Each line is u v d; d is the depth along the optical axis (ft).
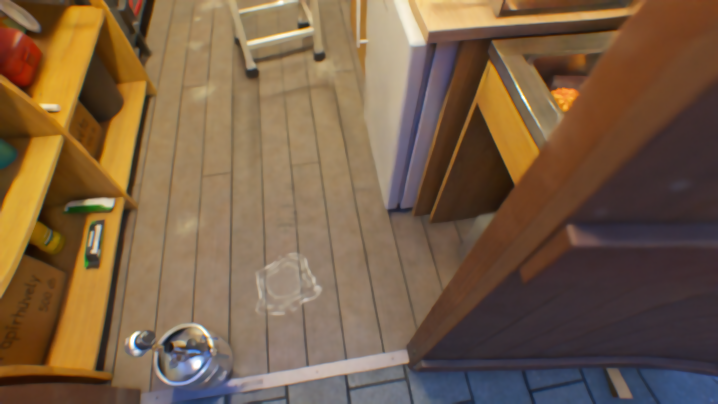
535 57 2.582
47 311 3.920
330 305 4.471
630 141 0.783
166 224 5.036
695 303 1.798
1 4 4.362
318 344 4.242
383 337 4.291
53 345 3.887
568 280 1.264
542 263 1.180
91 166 4.256
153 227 4.986
